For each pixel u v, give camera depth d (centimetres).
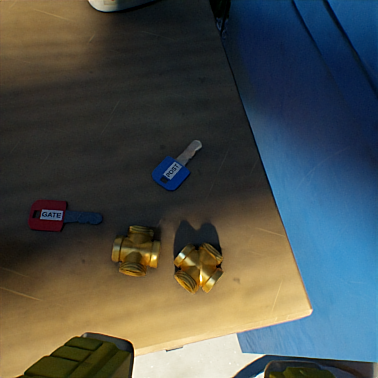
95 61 35.6
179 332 26.6
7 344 25.5
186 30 38.1
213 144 33.0
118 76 35.1
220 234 29.7
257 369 98.5
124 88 34.6
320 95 34.4
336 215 36.5
